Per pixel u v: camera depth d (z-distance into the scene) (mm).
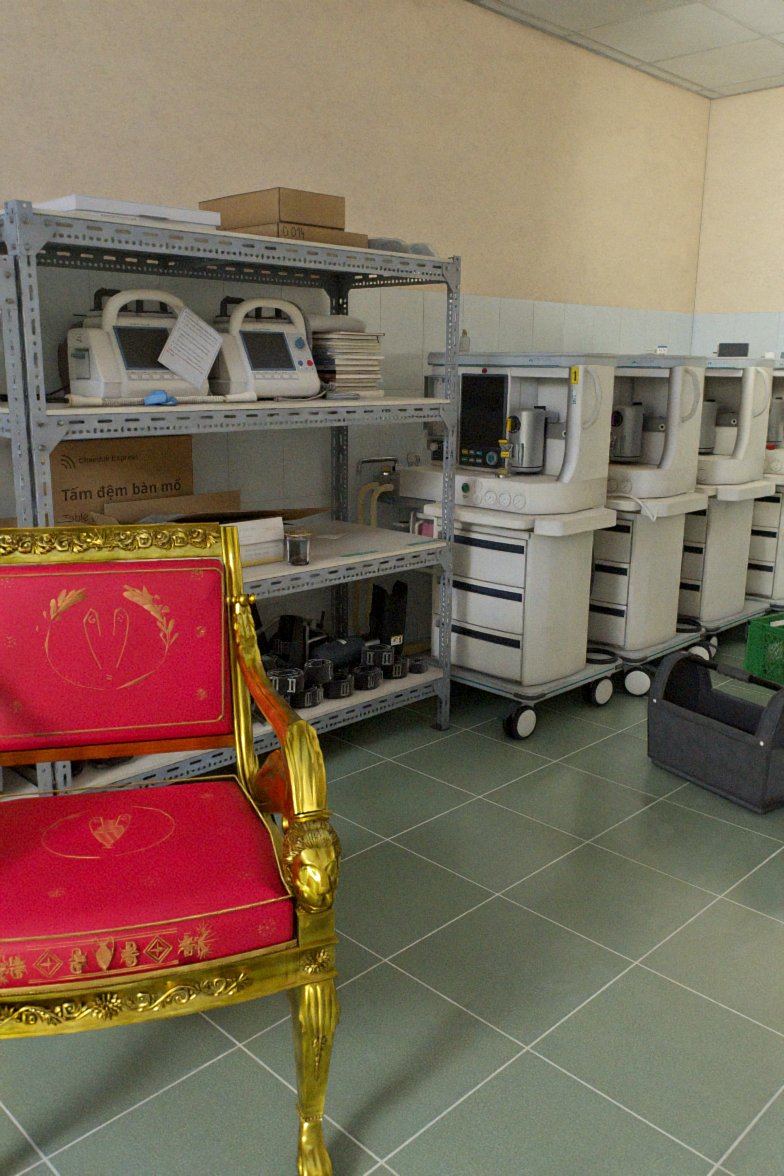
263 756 3295
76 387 2700
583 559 3535
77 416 2344
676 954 2217
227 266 3267
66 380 2885
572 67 4448
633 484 3792
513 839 2743
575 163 4582
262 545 2963
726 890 2491
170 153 3111
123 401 2525
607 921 2345
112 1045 1901
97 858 1569
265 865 1580
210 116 3189
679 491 3928
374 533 3540
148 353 2688
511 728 3434
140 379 2644
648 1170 1622
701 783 3079
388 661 3348
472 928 2309
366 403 3005
